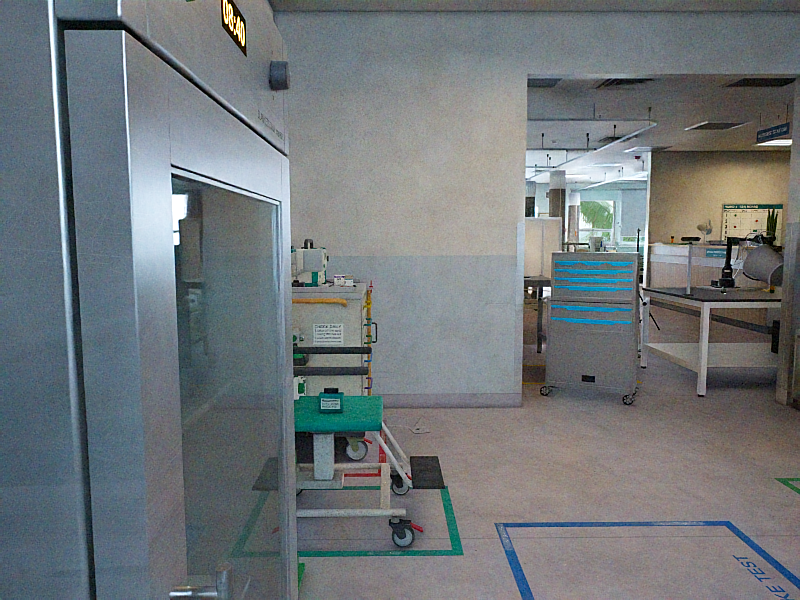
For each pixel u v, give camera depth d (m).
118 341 0.376
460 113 4.089
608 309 4.335
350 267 4.187
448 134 4.102
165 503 0.420
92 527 0.389
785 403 4.328
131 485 0.386
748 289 5.177
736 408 4.249
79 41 0.358
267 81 0.783
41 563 0.388
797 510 2.663
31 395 0.377
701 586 2.086
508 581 2.120
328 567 2.214
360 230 4.162
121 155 0.365
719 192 10.615
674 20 4.042
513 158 4.123
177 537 0.443
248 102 0.675
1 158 0.362
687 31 4.050
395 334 4.239
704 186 10.602
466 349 4.255
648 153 10.642
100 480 0.385
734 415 4.082
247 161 0.670
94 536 0.389
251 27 0.692
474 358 4.262
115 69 0.360
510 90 4.077
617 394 4.638
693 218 10.657
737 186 10.608
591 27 4.041
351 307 3.160
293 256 3.416
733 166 10.572
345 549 2.342
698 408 4.252
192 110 0.482
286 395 0.918
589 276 4.434
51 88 0.358
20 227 0.366
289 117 4.080
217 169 0.552
